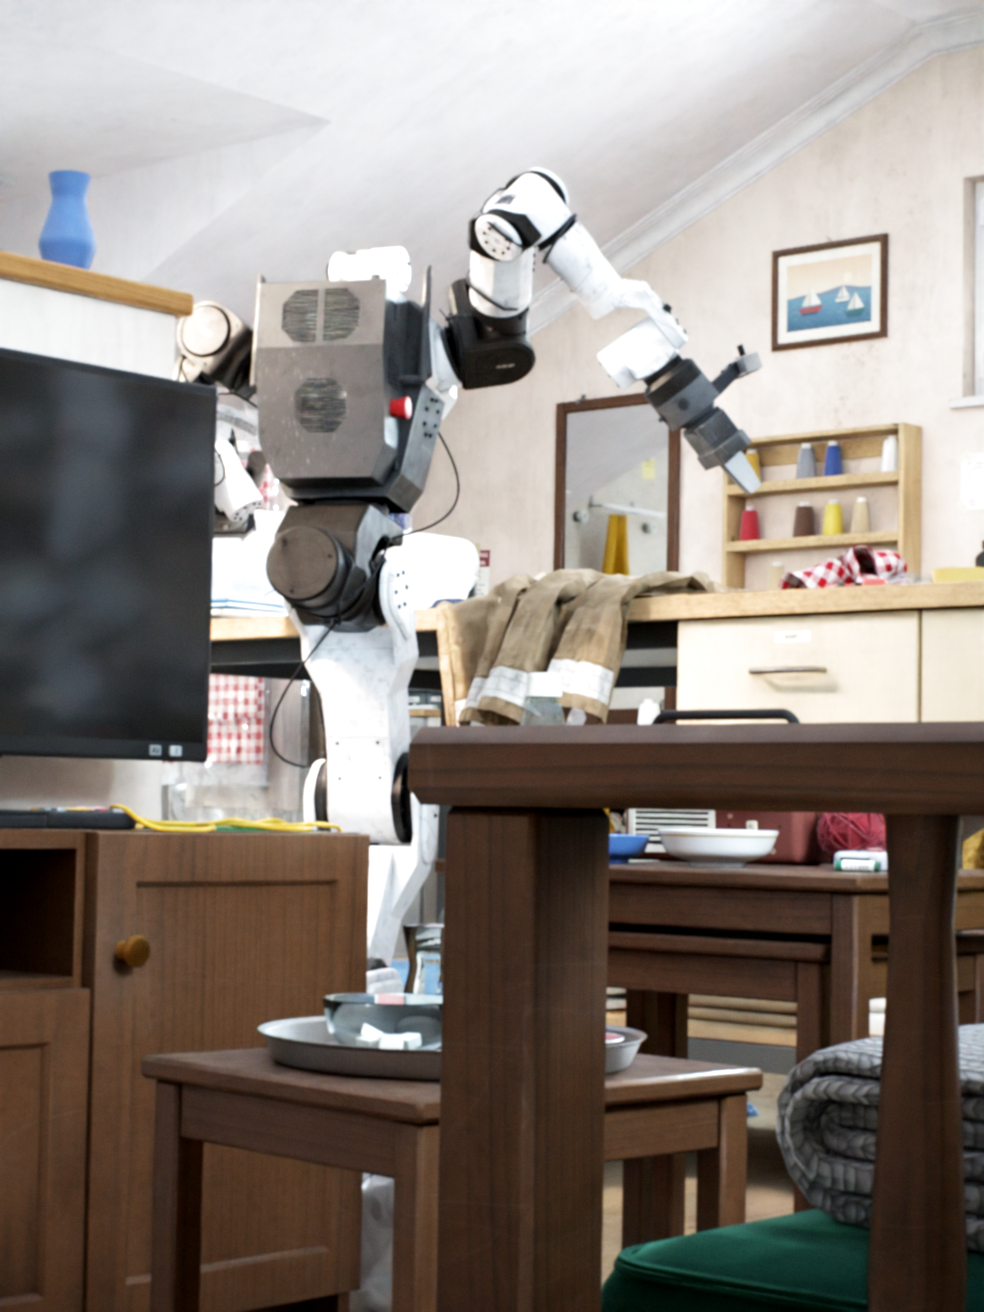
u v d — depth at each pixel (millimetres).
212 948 2450
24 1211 2264
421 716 7062
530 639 3714
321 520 3566
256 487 4114
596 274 3429
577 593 3753
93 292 2848
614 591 3663
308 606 3514
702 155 6825
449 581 5157
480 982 760
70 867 2344
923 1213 663
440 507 7641
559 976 757
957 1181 667
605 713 3620
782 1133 848
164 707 2707
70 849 2345
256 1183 2487
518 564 7413
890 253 6595
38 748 2575
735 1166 1733
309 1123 1622
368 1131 1577
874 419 6598
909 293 6547
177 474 2731
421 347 3608
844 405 6665
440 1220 766
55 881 2358
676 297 7072
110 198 6683
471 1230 757
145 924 2385
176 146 6385
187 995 2423
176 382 2734
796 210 6809
